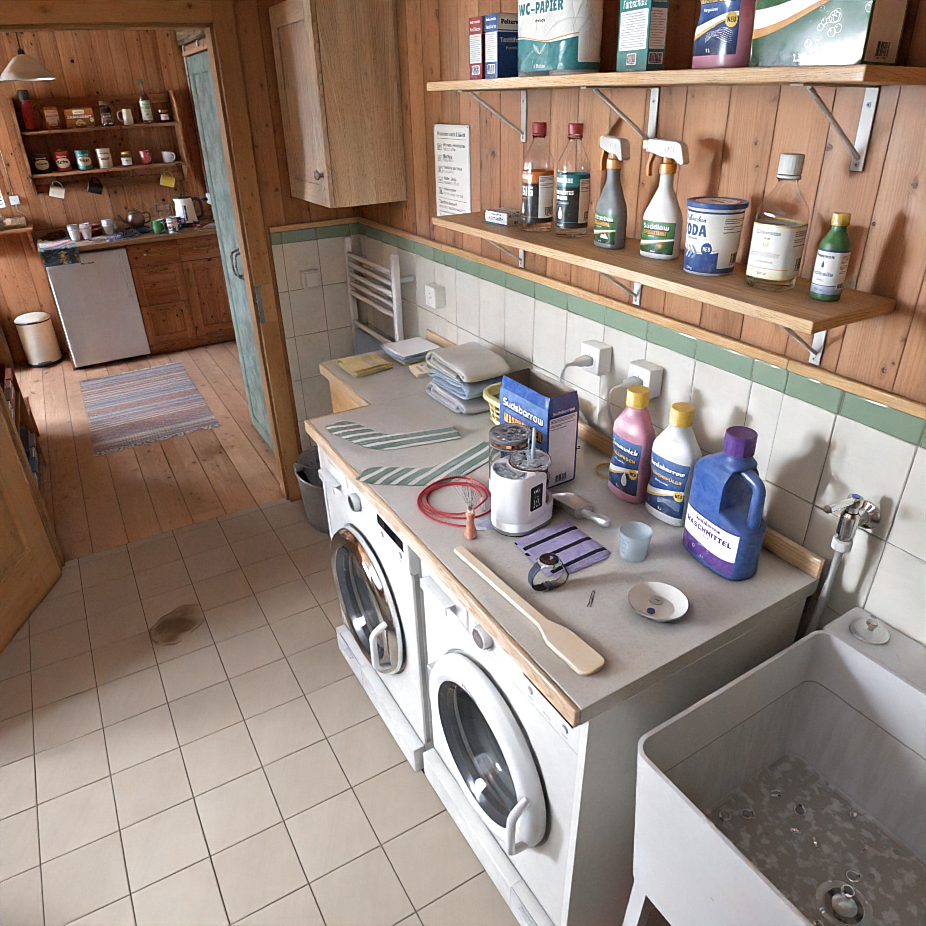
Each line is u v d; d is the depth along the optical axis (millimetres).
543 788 1360
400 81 2308
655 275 1252
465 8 1883
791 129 1172
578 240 1558
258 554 2933
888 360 1135
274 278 2839
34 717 2158
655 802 1019
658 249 1360
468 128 2026
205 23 2349
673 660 1135
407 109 2318
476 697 1396
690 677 1194
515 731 1337
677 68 1340
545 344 1975
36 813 1856
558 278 1854
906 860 1155
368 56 2222
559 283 1832
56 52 4551
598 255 1412
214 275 5209
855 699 1213
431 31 2063
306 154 2455
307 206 2787
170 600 2671
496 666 1379
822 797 1272
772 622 1280
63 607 2640
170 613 2602
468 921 1599
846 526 1197
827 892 1114
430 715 1878
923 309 1064
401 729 1971
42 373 4977
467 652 1518
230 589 2726
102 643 2460
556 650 1147
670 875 1050
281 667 2347
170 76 4965
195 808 1873
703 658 1190
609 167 1405
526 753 1326
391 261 2513
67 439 3975
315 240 2855
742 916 908
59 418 4246
